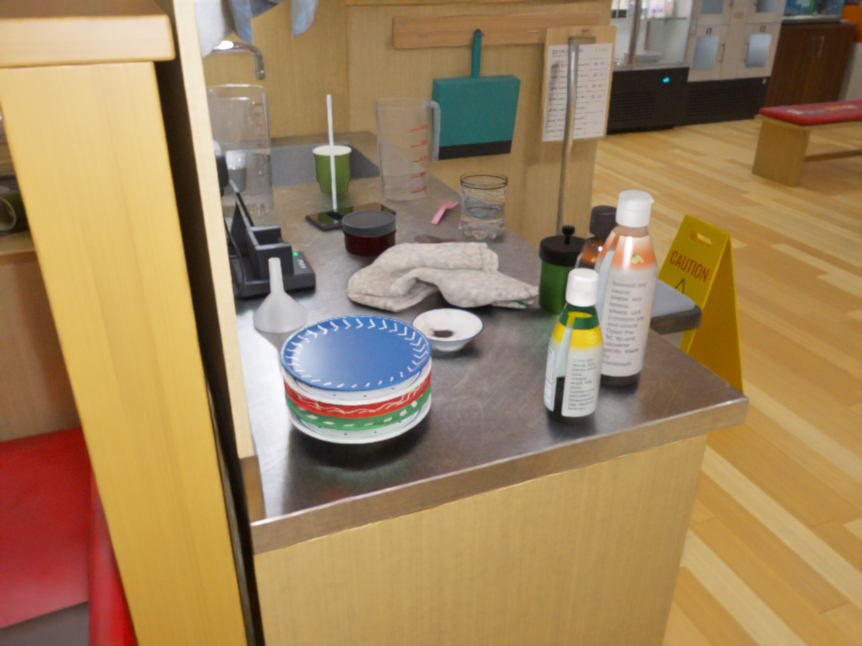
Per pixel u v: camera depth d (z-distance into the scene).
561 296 0.967
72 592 1.157
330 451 0.710
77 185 0.438
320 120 1.900
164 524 0.564
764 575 1.754
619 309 0.772
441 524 0.705
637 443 0.762
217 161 0.980
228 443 0.724
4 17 0.388
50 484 1.393
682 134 5.908
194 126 0.467
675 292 1.976
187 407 0.528
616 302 0.770
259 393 0.801
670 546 0.864
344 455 0.705
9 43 0.386
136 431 0.521
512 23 1.991
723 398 0.798
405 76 1.959
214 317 0.580
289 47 1.795
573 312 0.737
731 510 1.956
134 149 0.441
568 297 0.701
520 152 2.188
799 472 2.100
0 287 1.413
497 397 0.797
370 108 1.961
